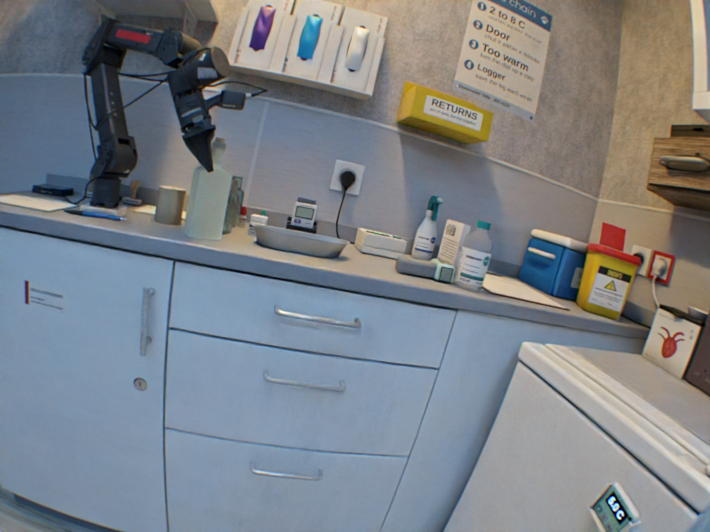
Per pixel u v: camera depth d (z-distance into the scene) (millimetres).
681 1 788
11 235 587
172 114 967
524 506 633
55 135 904
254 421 771
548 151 1188
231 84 982
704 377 639
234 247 706
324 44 934
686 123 866
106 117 665
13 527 675
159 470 763
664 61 928
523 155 1176
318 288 726
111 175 704
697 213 834
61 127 903
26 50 806
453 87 1087
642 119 1055
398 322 771
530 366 727
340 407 796
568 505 530
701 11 454
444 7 1018
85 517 764
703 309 782
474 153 1140
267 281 707
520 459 688
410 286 744
